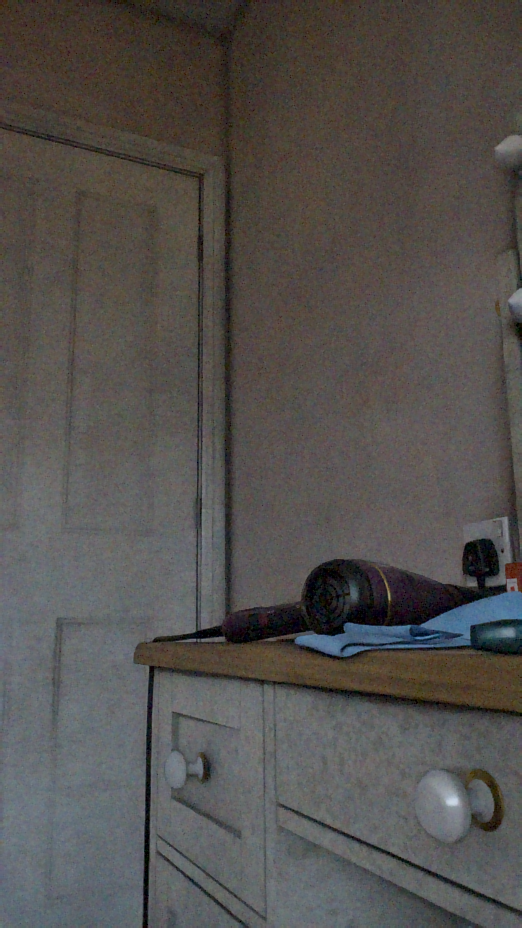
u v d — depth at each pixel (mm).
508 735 364
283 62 1821
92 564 1745
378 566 706
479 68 1144
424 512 1180
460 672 371
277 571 1631
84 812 1636
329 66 1598
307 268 1616
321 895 579
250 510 1787
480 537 1006
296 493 1579
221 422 1936
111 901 1621
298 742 552
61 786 1632
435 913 617
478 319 1100
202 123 2113
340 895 586
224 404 1950
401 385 1264
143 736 1725
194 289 1999
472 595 816
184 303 1979
